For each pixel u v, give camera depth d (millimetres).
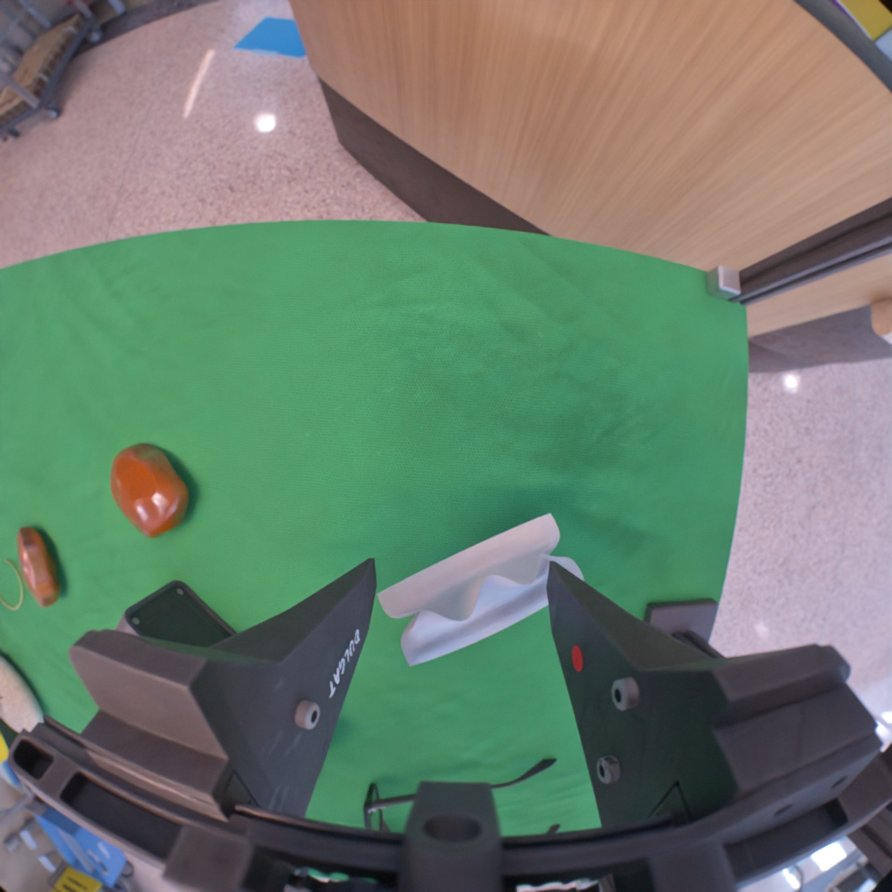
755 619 1146
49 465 244
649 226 568
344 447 247
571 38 310
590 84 364
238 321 243
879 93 131
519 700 255
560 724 256
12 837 725
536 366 247
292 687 69
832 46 130
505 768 257
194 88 1050
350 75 635
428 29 402
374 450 247
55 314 240
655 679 56
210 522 248
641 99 343
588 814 261
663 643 69
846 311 466
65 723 253
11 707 212
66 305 240
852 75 139
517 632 253
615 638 73
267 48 1047
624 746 62
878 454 1136
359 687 253
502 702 254
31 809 837
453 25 374
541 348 247
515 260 244
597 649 79
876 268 330
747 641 1149
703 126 326
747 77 228
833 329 547
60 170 1048
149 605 206
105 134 1047
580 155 502
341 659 92
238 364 244
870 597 1160
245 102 1059
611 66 320
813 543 1141
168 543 248
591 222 649
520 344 246
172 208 1071
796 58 169
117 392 243
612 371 248
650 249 626
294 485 247
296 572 249
